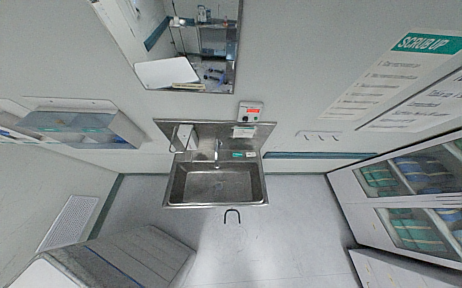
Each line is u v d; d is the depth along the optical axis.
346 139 0.960
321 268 1.371
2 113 0.592
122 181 1.688
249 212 1.610
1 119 0.590
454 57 0.432
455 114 0.697
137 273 0.709
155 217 1.500
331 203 1.755
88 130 0.561
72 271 0.554
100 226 1.403
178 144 0.923
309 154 1.171
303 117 0.706
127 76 0.464
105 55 0.399
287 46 0.389
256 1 0.302
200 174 1.161
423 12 0.327
